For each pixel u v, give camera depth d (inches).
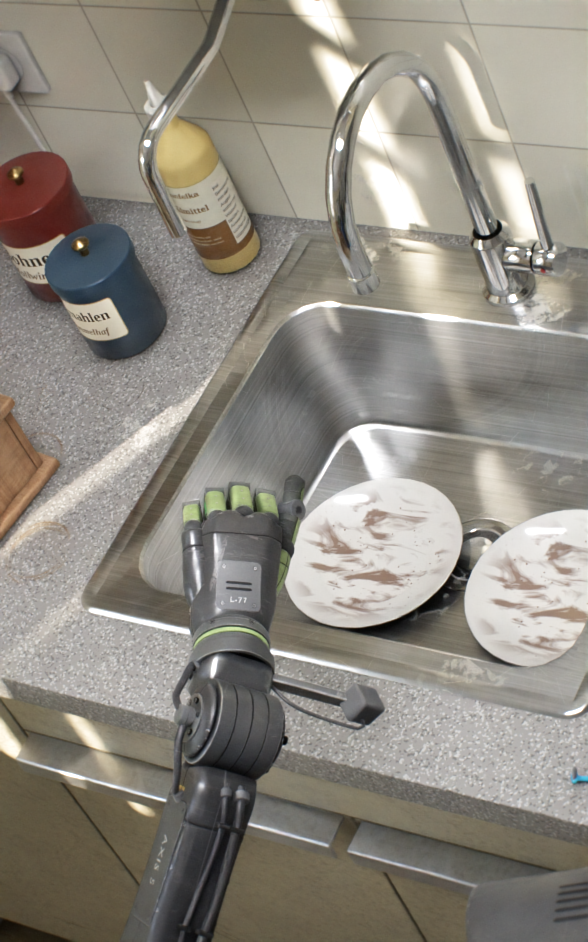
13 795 99.39
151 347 93.63
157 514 87.13
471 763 74.84
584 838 72.65
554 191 86.80
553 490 90.22
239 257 94.22
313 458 94.81
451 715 76.39
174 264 96.58
